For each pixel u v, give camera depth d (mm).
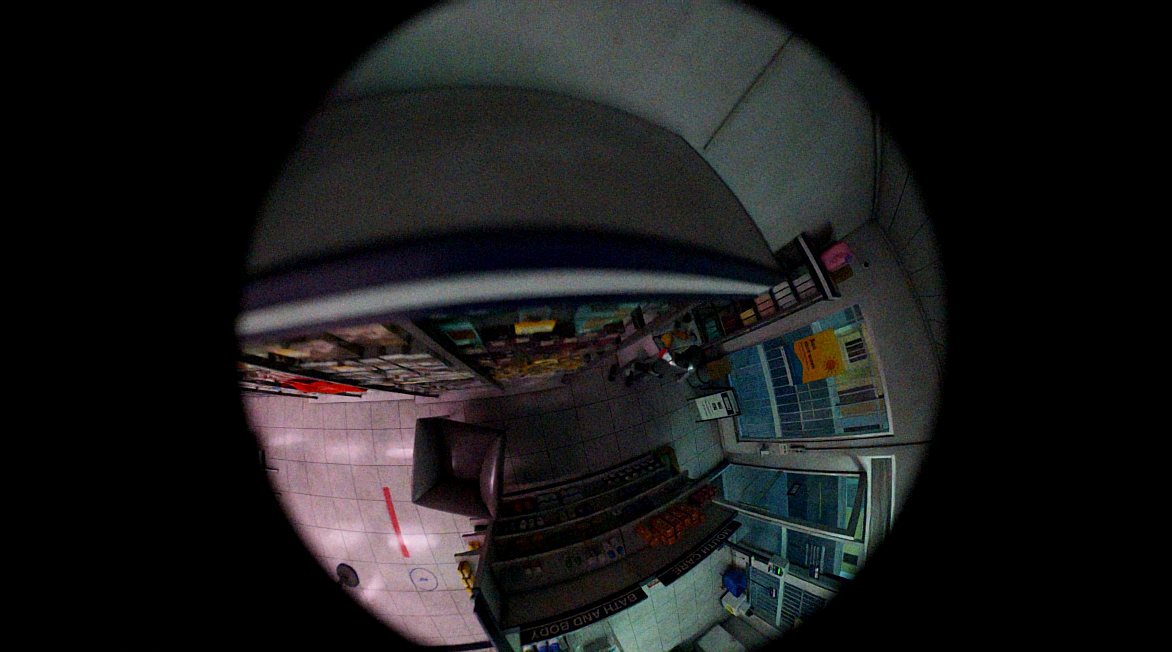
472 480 1262
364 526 860
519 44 172
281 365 219
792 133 350
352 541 702
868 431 872
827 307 1306
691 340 1986
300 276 57
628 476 1981
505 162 147
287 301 62
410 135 126
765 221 861
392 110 133
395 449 1378
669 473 1729
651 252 162
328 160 79
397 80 140
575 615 497
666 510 1149
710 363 2476
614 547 889
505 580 610
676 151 326
